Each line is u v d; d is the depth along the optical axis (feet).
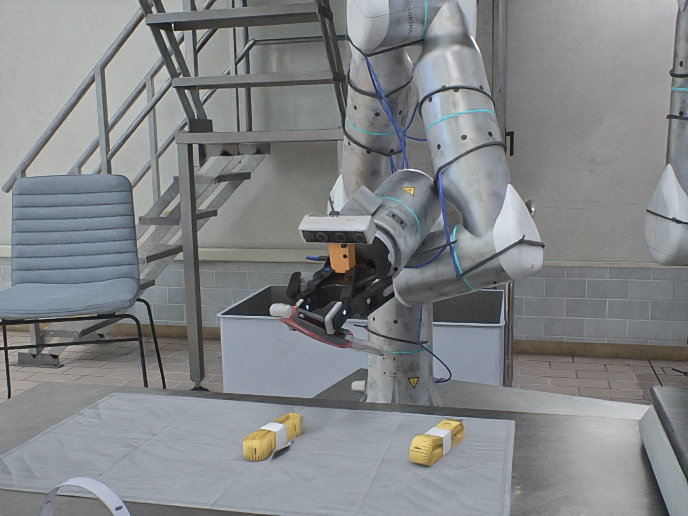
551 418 2.943
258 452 2.587
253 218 13.432
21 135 14.354
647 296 11.945
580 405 4.642
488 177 3.335
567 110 11.836
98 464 2.600
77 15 13.682
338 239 2.892
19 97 14.239
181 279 13.952
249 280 13.614
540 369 11.695
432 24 3.587
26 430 2.942
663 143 11.563
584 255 12.109
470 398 4.814
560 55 11.738
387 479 2.432
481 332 7.796
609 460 2.545
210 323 13.942
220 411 3.097
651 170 11.664
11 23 14.041
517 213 3.288
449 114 3.402
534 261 3.292
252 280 13.599
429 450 2.502
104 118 11.451
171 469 2.546
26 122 14.283
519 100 11.993
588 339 12.276
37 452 2.717
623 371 11.499
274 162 13.174
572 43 11.668
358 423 2.929
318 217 2.944
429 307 4.546
